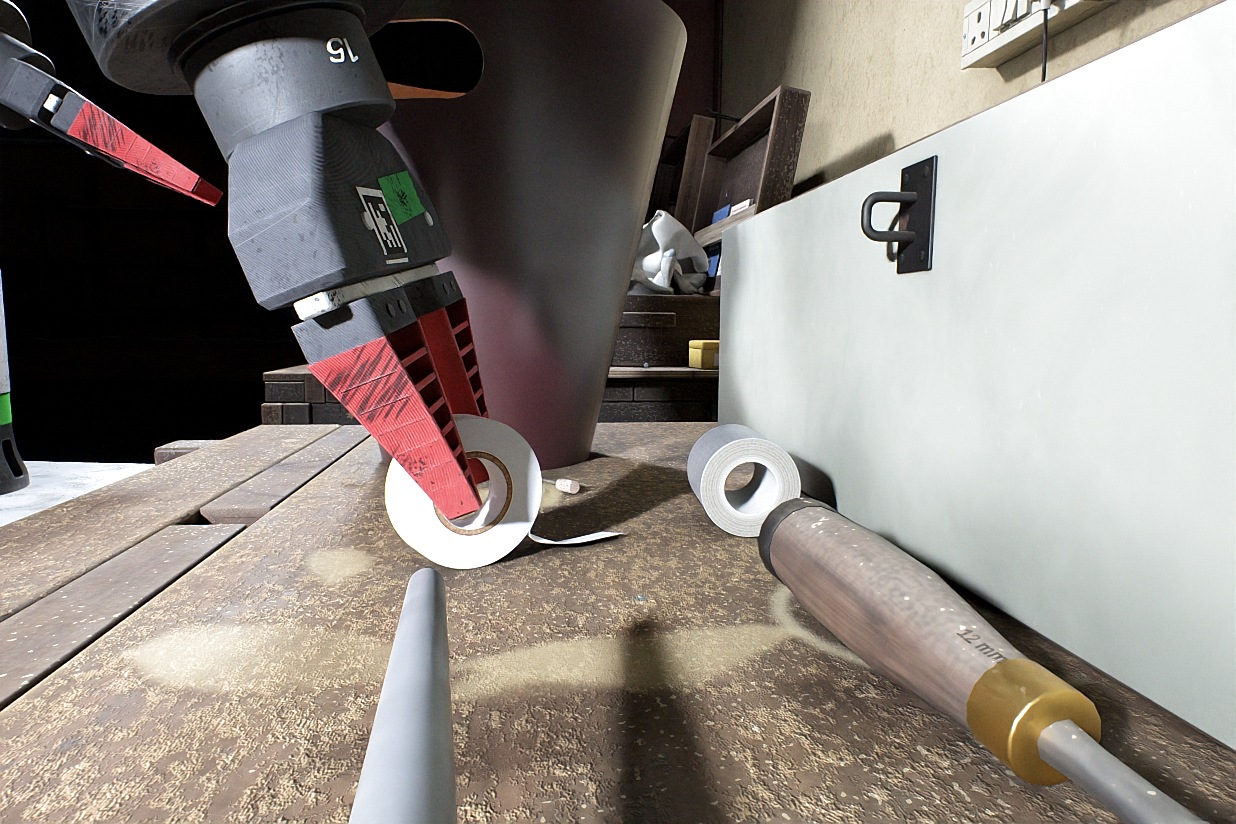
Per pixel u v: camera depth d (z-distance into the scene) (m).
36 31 6.794
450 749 0.114
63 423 6.536
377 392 0.247
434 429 0.260
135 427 6.609
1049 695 0.156
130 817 0.150
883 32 1.522
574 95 0.435
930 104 1.348
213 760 0.169
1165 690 0.191
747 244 0.539
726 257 0.595
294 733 0.180
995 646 0.175
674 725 0.185
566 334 0.480
